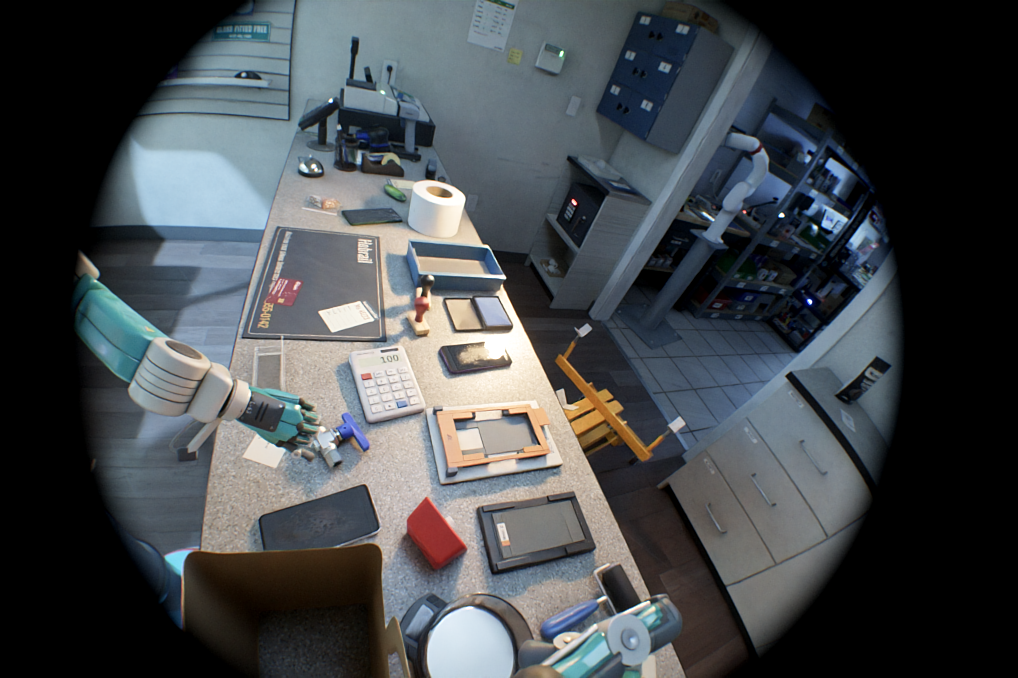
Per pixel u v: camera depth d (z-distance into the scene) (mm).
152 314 1627
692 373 2587
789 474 1184
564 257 3033
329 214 990
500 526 508
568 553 504
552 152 2364
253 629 331
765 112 2497
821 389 1160
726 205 2116
